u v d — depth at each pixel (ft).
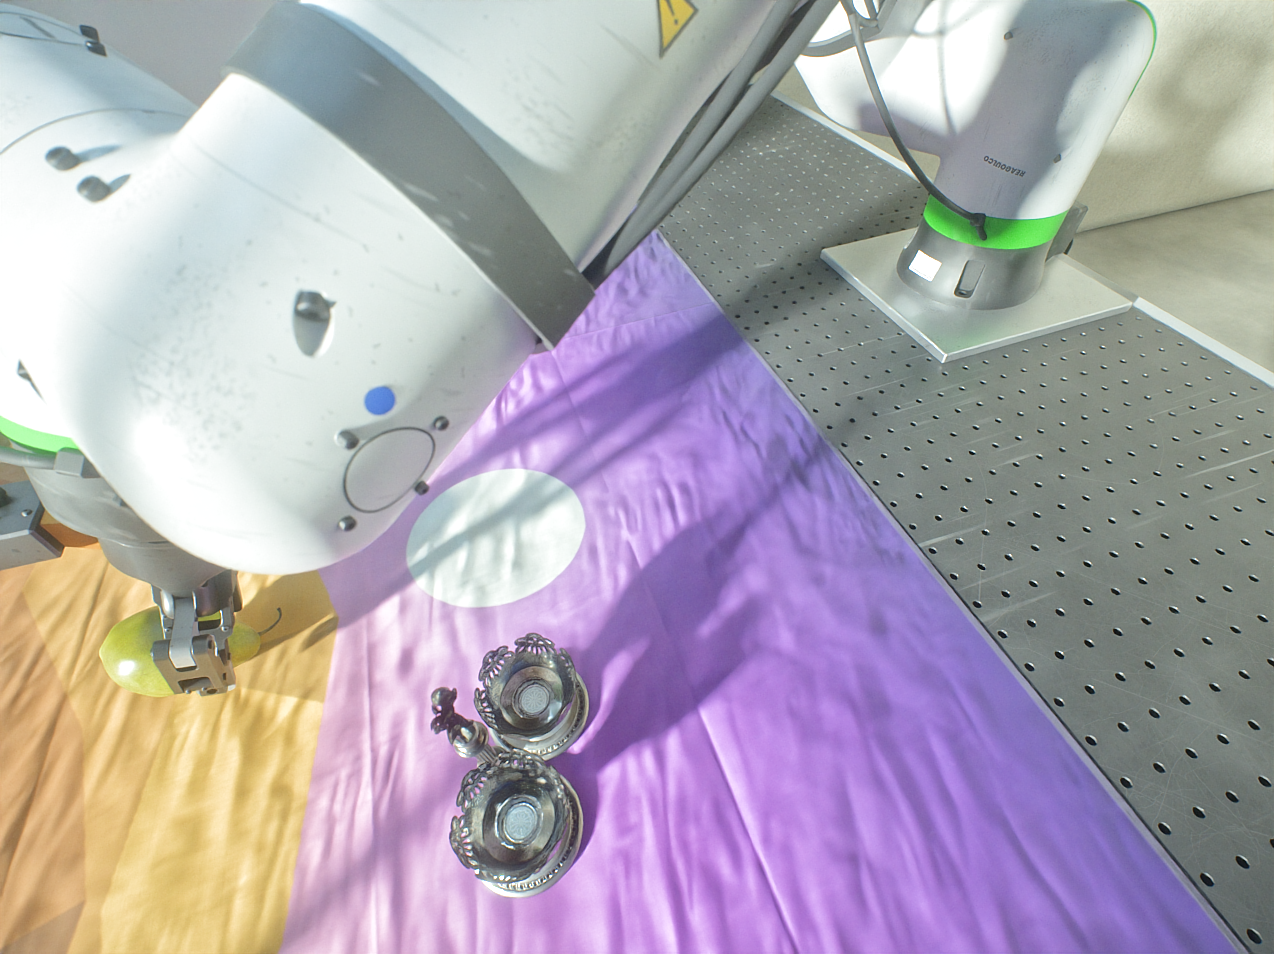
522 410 1.892
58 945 1.025
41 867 1.106
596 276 0.543
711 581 1.431
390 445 0.494
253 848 1.106
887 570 1.423
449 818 1.121
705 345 2.065
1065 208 1.831
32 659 1.399
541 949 0.982
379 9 0.415
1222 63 6.286
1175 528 1.457
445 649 1.353
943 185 1.930
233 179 0.402
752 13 0.567
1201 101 6.577
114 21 2.014
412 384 0.477
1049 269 2.190
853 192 2.802
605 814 1.110
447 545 1.551
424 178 0.418
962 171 1.839
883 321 2.107
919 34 1.735
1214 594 1.335
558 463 1.726
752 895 1.014
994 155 1.739
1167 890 0.985
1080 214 2.041
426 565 1.512
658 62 0.506
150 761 1.224
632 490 1.640
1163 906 0.972
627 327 2.166
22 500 0.935
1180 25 5.815
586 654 1.325
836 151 3.140
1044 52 1.560
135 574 0.977
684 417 1.825
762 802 1.108
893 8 1.641
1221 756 1.116
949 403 1.801
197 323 0.399
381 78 0.403
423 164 0.416
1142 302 2.102
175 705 1.302
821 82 1.878
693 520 1.558
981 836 1.051
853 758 1.149
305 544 0.488
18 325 0.439
